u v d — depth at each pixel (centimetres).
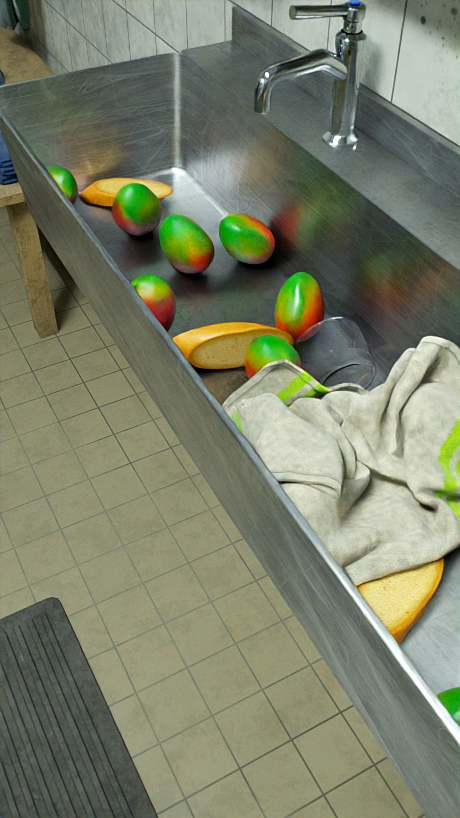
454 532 73.9
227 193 120.6
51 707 133.4
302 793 124.3
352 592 53.1
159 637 143.5
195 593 150.1
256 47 118.8
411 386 82.2
